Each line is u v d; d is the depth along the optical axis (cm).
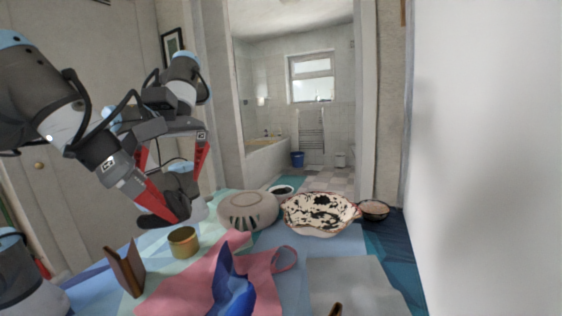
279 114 387.0
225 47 199.0
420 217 43.0
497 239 16.4
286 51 346.4
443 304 25.9
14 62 15.6
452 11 26.1
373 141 95.2
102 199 105.1
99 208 103.6
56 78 18.4
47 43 77.6
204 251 53.4
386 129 92.4
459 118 25.9
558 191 10.5
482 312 16.9
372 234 54.2
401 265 42.1
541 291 10.9
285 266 46.2
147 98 27.4
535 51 12.2
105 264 48.9
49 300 32.2
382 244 49.7
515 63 14.5
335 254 48.4
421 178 44.4
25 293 29.1
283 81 364.6
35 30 73.0
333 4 230.8
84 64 92.5
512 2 14.0
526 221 13.1
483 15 18.6
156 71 29.5
